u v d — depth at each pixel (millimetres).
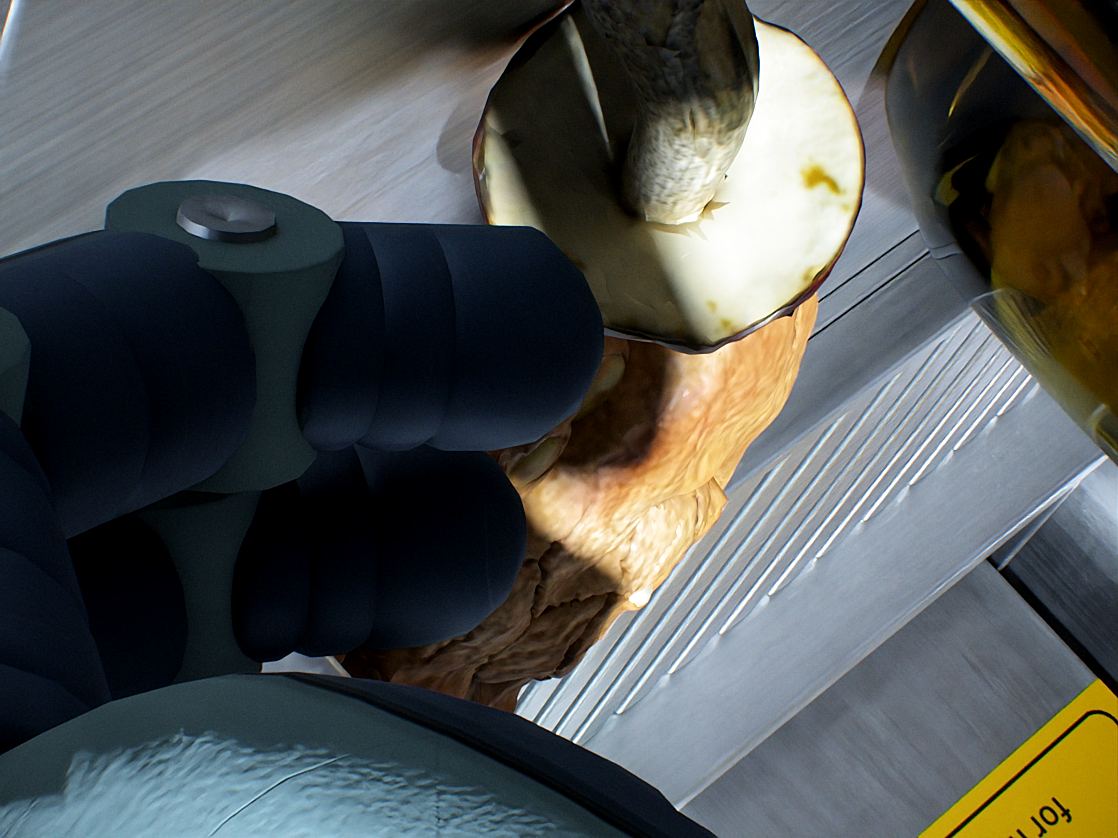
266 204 164
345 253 161
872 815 653
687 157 290
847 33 394
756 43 284
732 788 646
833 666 639
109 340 149
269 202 164
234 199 162
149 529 166
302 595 171
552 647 393
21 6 222
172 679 168
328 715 103
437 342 161
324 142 288
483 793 101
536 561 376
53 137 243
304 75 271
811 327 398
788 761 653
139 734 103
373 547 172
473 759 102
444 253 163
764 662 634
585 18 305
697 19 273
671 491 383
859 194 304
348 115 287
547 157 303
